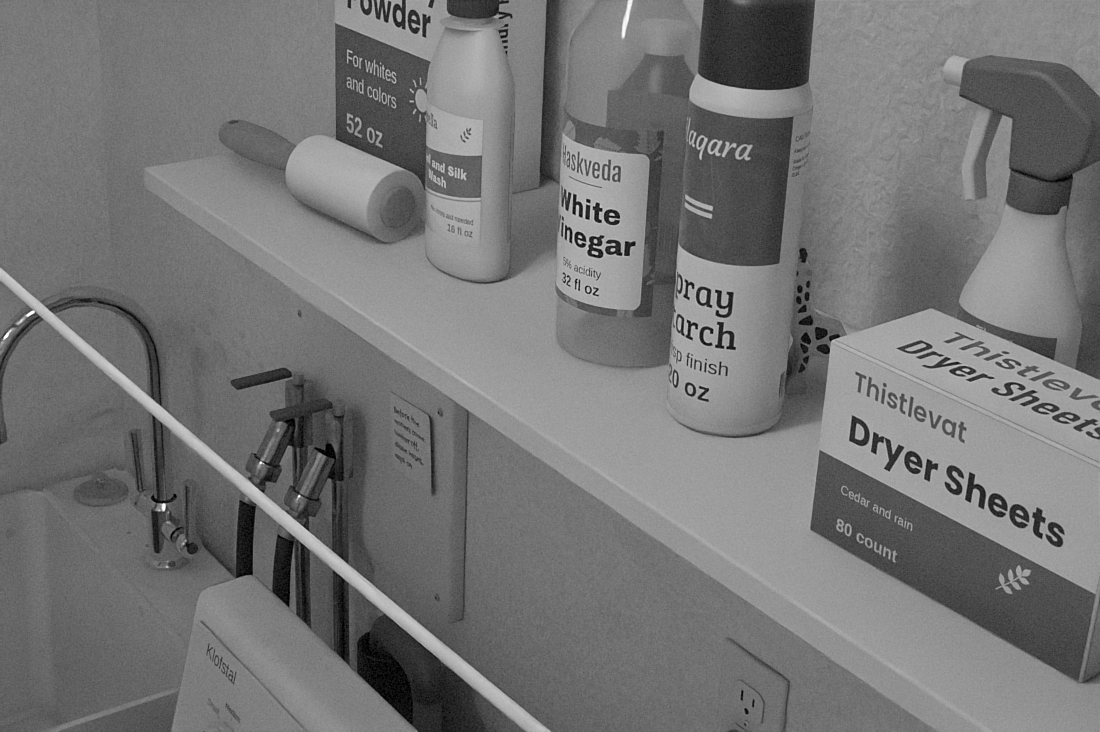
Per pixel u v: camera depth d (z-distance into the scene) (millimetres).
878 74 1096
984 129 944
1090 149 897
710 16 925
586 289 1067
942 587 848
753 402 997
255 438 1982
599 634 1492
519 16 1310
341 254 1237
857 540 886
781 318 985
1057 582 792
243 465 2026
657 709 1445
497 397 1040
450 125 1163
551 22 1362
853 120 1122
